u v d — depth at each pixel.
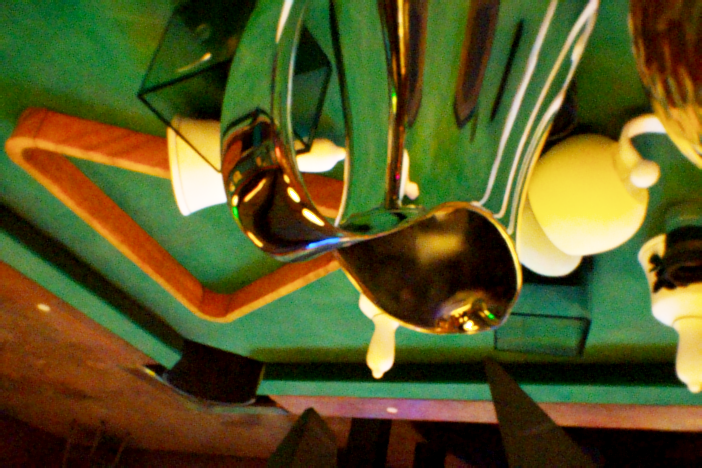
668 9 0.149
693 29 0.138
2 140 0.591
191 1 0.419
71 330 0.882
